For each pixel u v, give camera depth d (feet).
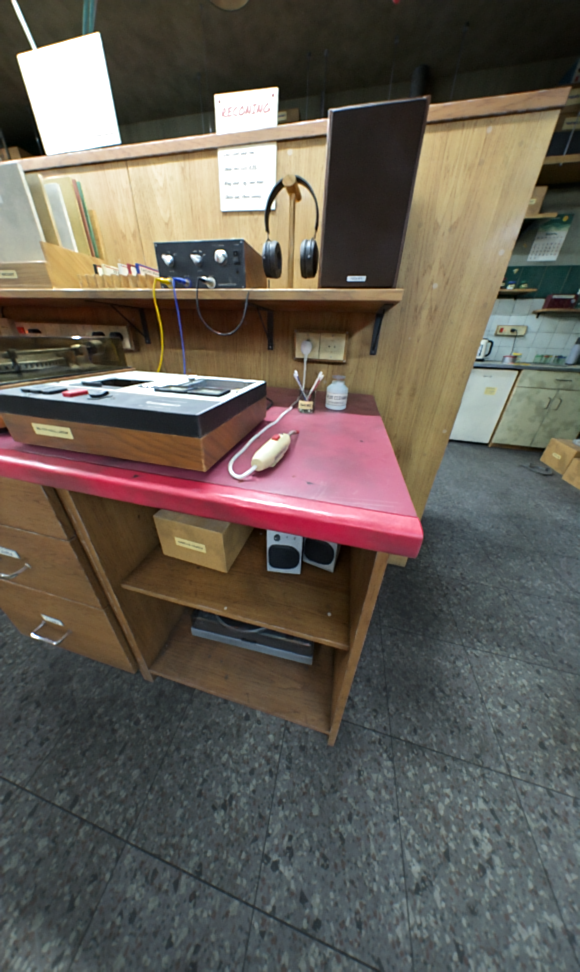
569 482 6.497
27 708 2.313
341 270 1.858
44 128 2.537
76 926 1.477
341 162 1.615
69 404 1.114
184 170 2.428
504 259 2.178
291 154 2.206
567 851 1.753
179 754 2.093
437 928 1.507
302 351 2.675
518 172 1.952
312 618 1.743
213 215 2.530
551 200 7.013
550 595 3.553
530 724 2.334
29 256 2.374
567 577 3.841
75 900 1.544
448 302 2.393
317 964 1.410
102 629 2.080
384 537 0.869
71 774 1.980
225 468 1.193
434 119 1.923
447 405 2.781
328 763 2.077
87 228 2.635
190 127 8.114
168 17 5.539
